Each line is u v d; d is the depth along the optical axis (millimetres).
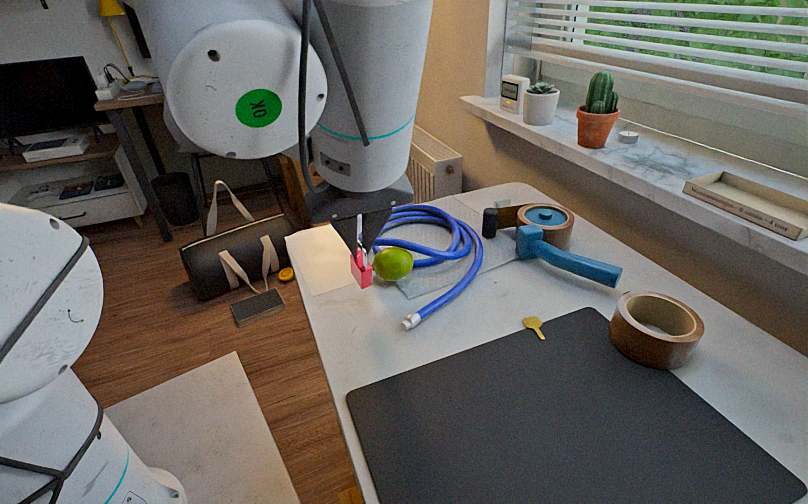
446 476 421
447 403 492
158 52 244
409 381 521
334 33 258
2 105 2022
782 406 472
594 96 789
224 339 1609
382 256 664
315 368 1468
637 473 414
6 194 2158
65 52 2124
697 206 629
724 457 423
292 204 2461
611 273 619
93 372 1502
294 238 828
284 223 1893
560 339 567
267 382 1427
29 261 247
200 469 534
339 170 372
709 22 667
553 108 949
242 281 1831
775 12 581
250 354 1538
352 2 240
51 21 2045
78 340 280
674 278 670
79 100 2125
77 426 356
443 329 599
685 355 506
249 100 255
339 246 796
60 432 339
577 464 425
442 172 1343
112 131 2374
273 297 1762
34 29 2037
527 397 493
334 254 774
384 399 501
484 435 456
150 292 1880
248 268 1809
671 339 494
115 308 1798
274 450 550
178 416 601
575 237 784
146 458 550
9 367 238
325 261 756
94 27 2116
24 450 315
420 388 511
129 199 2230
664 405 476
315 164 393
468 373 527
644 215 791
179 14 234
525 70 1206
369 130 327
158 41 243
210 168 2677
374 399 501
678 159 768
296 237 831
